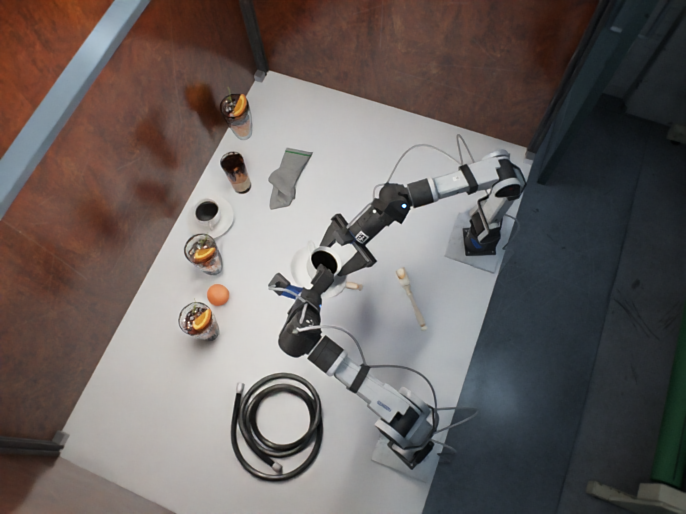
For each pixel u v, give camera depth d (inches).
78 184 46.97
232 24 62.63
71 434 57.20
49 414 54.23
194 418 57.29
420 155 67.98
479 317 59.96
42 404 52.56
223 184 67.71
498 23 52.42
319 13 60.60
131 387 58.80
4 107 36.97
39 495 40.22
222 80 64.98
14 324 45.15
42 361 50.38
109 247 54.59
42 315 48.22
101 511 43.24
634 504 69.45
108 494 49.64
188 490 54.65
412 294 60.54
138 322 61.52
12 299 43.96
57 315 50.26
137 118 51.76
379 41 60.97
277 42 68.01
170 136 58.36
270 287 42.90
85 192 48.22
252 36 67.37
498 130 66.87
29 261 44.39
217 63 62.48
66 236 47.77
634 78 104.92
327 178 67.35
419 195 46.79
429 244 63.46
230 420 57.05
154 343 60.52
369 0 56.11
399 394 39.84
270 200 66.37
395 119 70.15
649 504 64.54
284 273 62.94
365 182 66.90
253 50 69.44
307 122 70.59
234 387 58.32
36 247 44.63
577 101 87.77
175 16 51.85
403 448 40.75
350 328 60.17
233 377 58.73
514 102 61.37
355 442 55.68
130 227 56.99
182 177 63.85
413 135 69.12
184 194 65.72
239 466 55.31
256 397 56.84
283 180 66.87
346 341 59.65
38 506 37.63
